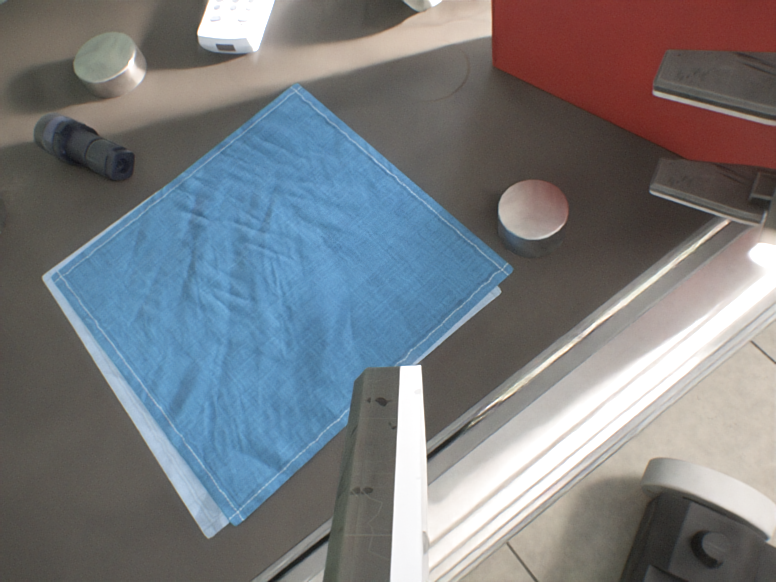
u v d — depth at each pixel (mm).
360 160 553
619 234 495
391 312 493
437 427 456
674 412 1249
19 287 553
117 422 492
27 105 637
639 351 477
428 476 461
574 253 494
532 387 475
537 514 1008
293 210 542
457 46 590
